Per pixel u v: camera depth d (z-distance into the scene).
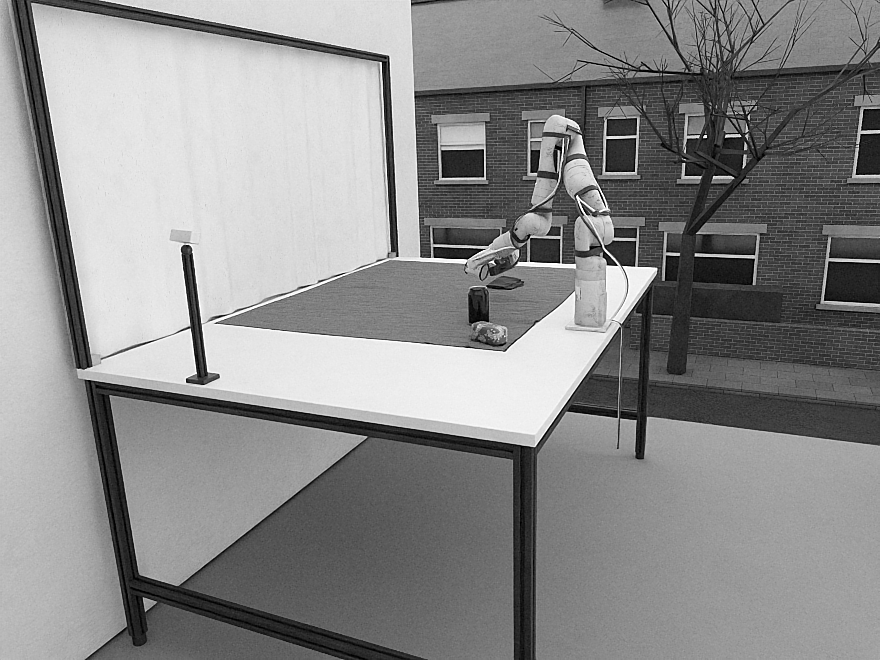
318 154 2.938
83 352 1.910
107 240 2.022
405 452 3.436
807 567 2.442
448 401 1.602
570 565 2.496
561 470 3.201
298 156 2.815
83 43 1.900
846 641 2.087
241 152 2.495
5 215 1.765
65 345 1.951
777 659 2.025
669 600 2.294
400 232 3.746
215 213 2.401
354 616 2.266
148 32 2.090
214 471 2.555
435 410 1.552
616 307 2.407
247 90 2.519
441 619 2.239
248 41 2.501
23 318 1.832
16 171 1.782
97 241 1.986
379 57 3.256
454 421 1.489
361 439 3.539
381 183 3.454
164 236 2.202
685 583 2.377
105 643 2.179
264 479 2.832
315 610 2.301
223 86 2.390
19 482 1.859
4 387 1.799
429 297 2.642
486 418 1.499
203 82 2.300
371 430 1.590
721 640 2.107
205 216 2.383
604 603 2.289
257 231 2.639
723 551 2.550
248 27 2.529
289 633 1.867
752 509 2.823
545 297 2.583
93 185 1.962
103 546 2.126
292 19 2.757
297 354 1.993
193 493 2.464
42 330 1.884
